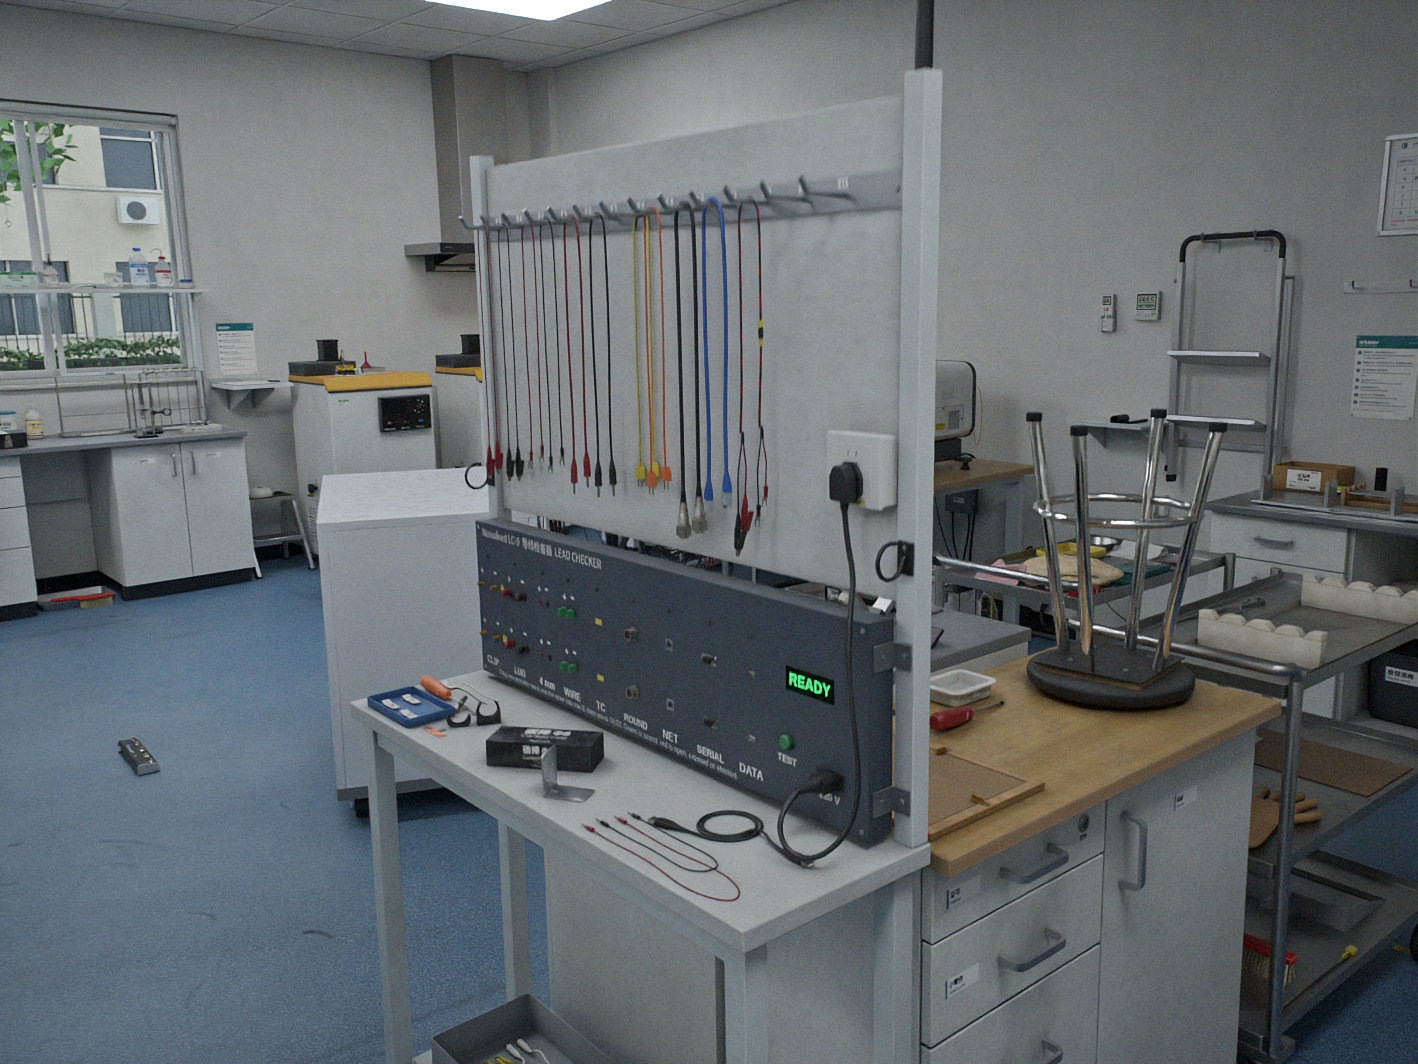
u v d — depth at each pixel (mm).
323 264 7297
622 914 2138
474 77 7449
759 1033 1341
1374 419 4318
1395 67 4129
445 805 3731
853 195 1405
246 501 6624
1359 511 3917
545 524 6127
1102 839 1799
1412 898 2798
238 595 6439
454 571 3518
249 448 7157
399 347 7680
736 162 1554
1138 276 4925
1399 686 3978
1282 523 4044
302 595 6413
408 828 3576
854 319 1433
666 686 1730
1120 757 1816
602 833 1518
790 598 1528
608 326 1756
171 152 6721
